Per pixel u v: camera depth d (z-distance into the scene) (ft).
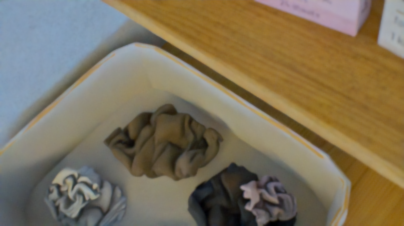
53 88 2.902
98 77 2.923
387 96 1.249
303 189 2.596
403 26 1.222
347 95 1.276
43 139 2.826
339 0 1.310
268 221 2.463
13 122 2.794
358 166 2.636
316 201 2.540
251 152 2.794
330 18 1.392
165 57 2.846
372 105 1.243
